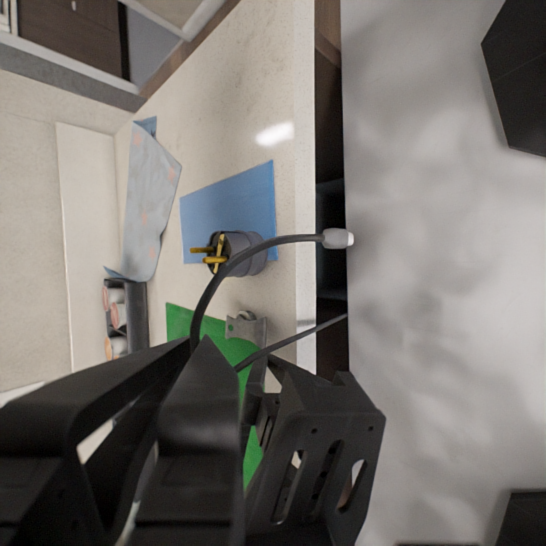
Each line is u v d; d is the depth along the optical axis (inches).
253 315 11.76
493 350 8.96
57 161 21.75
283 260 10.47
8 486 2.28
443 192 9.68
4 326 20.22
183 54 83.25
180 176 15.84
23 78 20.50
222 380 3.22
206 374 3.41
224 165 12.78
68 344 22.92
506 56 8.11
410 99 10.27
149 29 98.72
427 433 10.52
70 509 2.59
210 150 13.52
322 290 36.36
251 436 12.45
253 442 12.37
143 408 4.18
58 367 22.51
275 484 4.11
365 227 11.81
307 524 4.64
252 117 11.24
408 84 10.29
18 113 20.36
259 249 5.47
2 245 19.99
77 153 22.13
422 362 10.49
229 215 12.59
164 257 17.98
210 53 13.06
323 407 3.99
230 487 2.26
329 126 20.06
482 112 8.82
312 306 10.84
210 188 13.62
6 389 20.44
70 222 21.95
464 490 9.80
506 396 8.81
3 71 19.76
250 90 11.23
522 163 8.23
